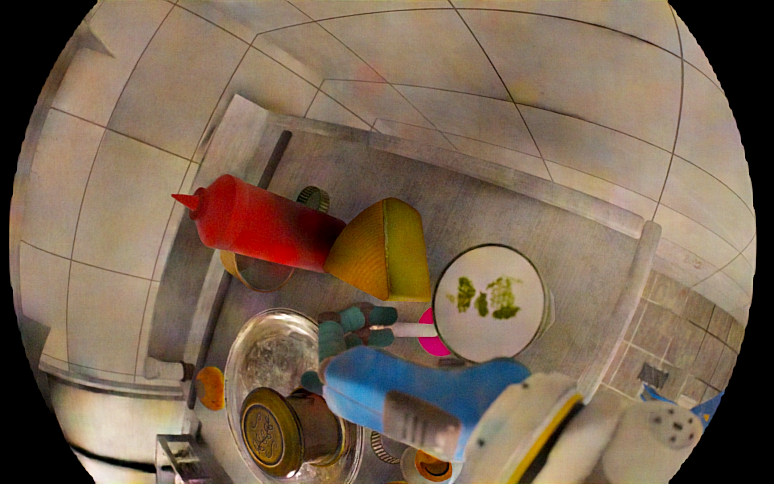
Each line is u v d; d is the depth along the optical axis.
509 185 0.362
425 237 0.419
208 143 0.612
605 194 0.613
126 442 0.573
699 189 0.332
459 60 0.428
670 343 0.810
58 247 0.421
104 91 0.405
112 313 0.554
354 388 0.171
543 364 0.310
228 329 0.611
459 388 0.150
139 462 0.609
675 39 0.145
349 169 0.514
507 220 0.366
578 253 0.314
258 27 0.547
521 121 0.523
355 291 0.460
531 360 0.319
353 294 0.461
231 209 0.333
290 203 0.408
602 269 0.297
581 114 0.395
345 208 0.502
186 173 0.600
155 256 0.605
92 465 0.446
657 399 0.631
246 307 0.589
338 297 0.474
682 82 0.192
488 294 0.216
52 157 0.358
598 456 0.098
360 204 0.487
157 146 0.535
